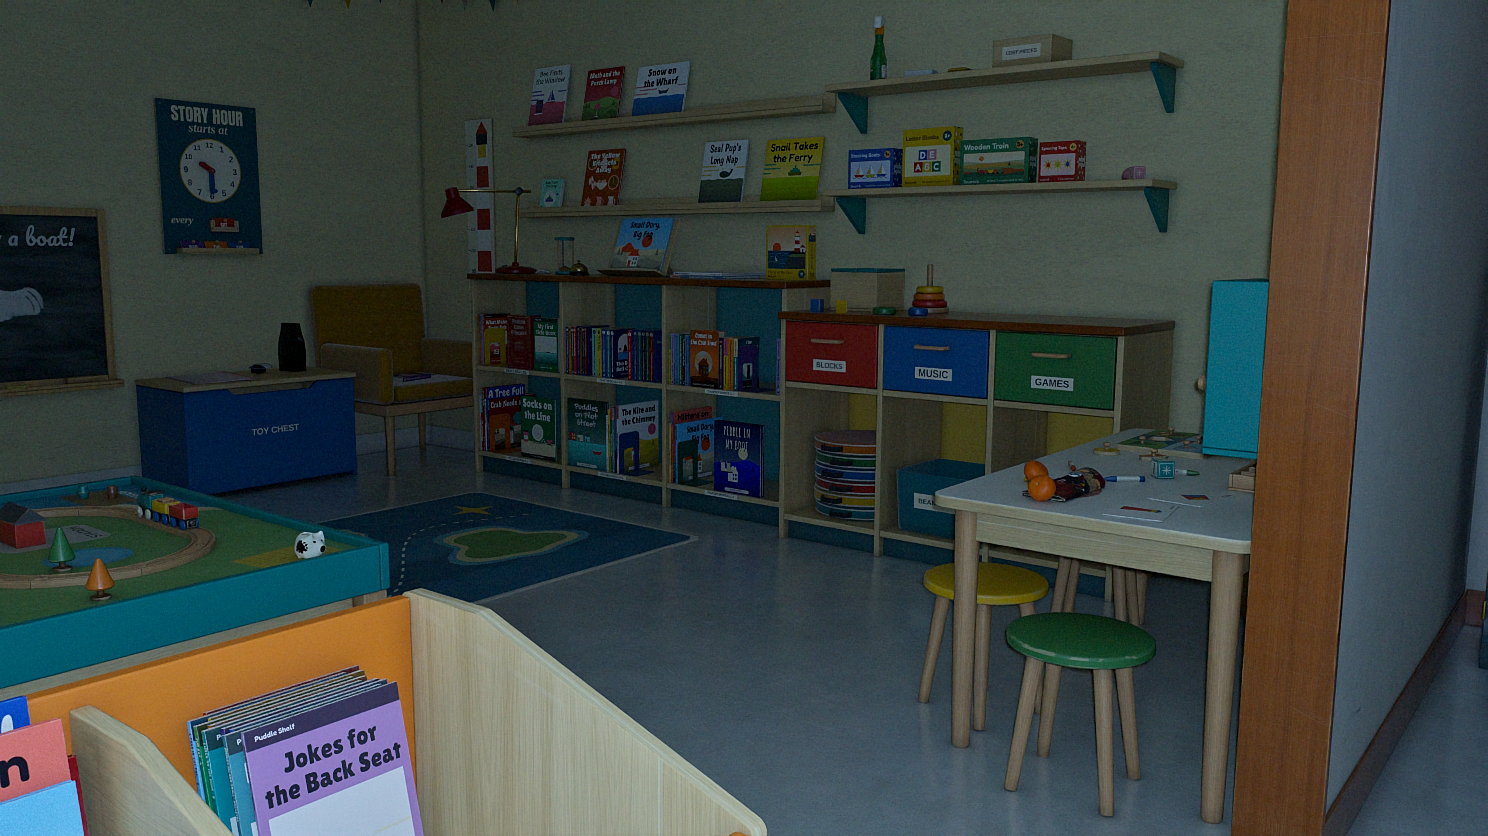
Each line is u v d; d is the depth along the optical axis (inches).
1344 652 74.36
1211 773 80.63
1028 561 138.18
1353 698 78.37
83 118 180.44
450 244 226.56
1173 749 93.23
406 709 46.68
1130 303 144.31
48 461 180.99
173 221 192.16
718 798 37.25
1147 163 141.20
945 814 82.28
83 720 35.81
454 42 219.45
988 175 148.65
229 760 38.04
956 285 159.04
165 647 72.49
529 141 209.39
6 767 32.99
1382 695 87.83
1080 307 148.38
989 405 139.04
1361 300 67.84
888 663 112.36
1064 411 133.37
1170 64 134.83
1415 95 76.06
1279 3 130.22
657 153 190.52
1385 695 88.95
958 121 156.27
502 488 193.65
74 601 71.00
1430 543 100.70
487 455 205.79
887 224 164.82
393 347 222.94
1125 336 128.23
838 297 159.12
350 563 80.74
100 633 67.95
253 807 38.37
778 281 160.99
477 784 44.91
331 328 212.68
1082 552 85.29
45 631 65.57
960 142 150.47
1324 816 72.45
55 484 181.84
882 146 163.99
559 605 130.15
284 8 204.44
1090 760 91.14
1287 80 69.07
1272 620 72.86
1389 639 88.01
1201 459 106.12
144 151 188.05
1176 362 141.54
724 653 114.92
